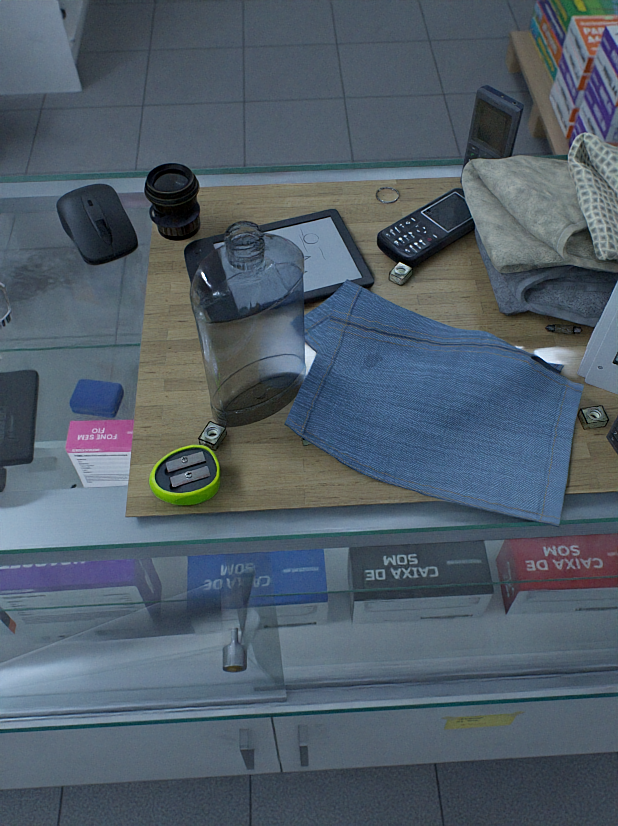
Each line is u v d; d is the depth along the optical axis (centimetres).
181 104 262.9
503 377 64.6
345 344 69.9
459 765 143.1
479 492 61.6
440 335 68.8
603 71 206.2
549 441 64.5
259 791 140.7
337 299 70.9
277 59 278.5
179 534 61.1
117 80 271.3
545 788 140.8
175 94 266.3
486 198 73.9
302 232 78.6
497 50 281.2
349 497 61.8
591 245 70.2
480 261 77.1
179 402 67.3
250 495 62.0
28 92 266.8
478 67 275.0
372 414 65.6
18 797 140.3
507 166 73.9
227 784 141.4
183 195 74.7
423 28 290.1
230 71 274.2
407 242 76.5
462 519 61.8
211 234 79.5
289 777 142.1
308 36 287.2
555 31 245.6
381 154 246.9
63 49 255.2
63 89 266.6
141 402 67.3
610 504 62.5
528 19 293.4
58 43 253.4
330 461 63.8
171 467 61.3
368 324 70.1
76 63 277.5
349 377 68.0
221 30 289.9
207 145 249.9
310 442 63.0
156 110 261.0
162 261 77.3
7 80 262.8
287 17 295.0
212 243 77.5
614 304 61.2
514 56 268.0
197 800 139.9
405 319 70.0
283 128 254.9
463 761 143.5
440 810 138.8
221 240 77.7
